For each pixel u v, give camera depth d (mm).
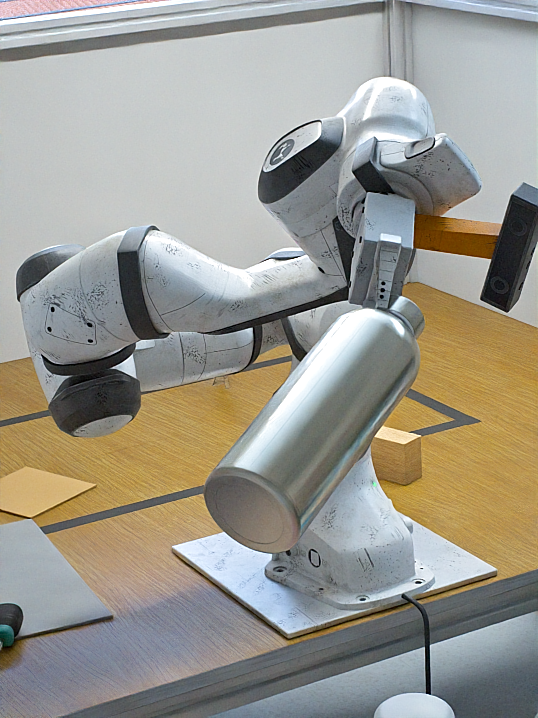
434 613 2208
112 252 1851
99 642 2140
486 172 3240
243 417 2839
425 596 2210
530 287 3193
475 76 3212
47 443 2773
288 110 3313
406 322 1524
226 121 3255
